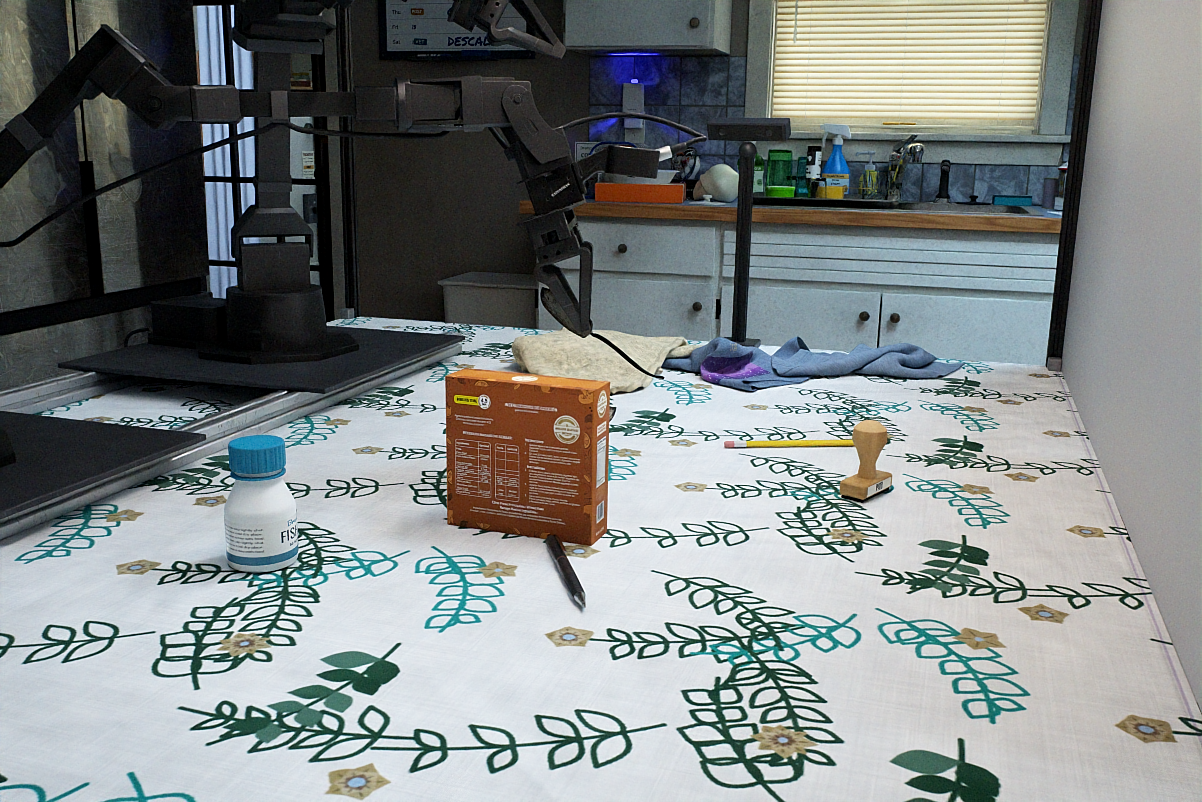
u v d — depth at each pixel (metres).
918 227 3.041
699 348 1.555
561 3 3.839
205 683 0.658
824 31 3.631
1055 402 1.416
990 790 0.561
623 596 0.793
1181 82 0.880
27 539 0.884
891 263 3.110
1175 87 0.904
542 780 0.564
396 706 0.635
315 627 0.735
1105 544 0.912
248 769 0.569
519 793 0.552
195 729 0.607
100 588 0.792
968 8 3.495
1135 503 0.915
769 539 0.911
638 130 3.841
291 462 1.103
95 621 0.738
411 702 0.639
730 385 1.462
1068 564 0.867
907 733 0.615
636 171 0.994
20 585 0.794
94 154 2.634
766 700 0.648
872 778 0.570
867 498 1.013
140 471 1.026
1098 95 1.457
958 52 3.530
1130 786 0.567
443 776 0.566
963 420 1.315
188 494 1.000
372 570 0.833
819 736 0.610
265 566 0.820
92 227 2.710
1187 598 0.701
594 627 0.742
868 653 0.710
